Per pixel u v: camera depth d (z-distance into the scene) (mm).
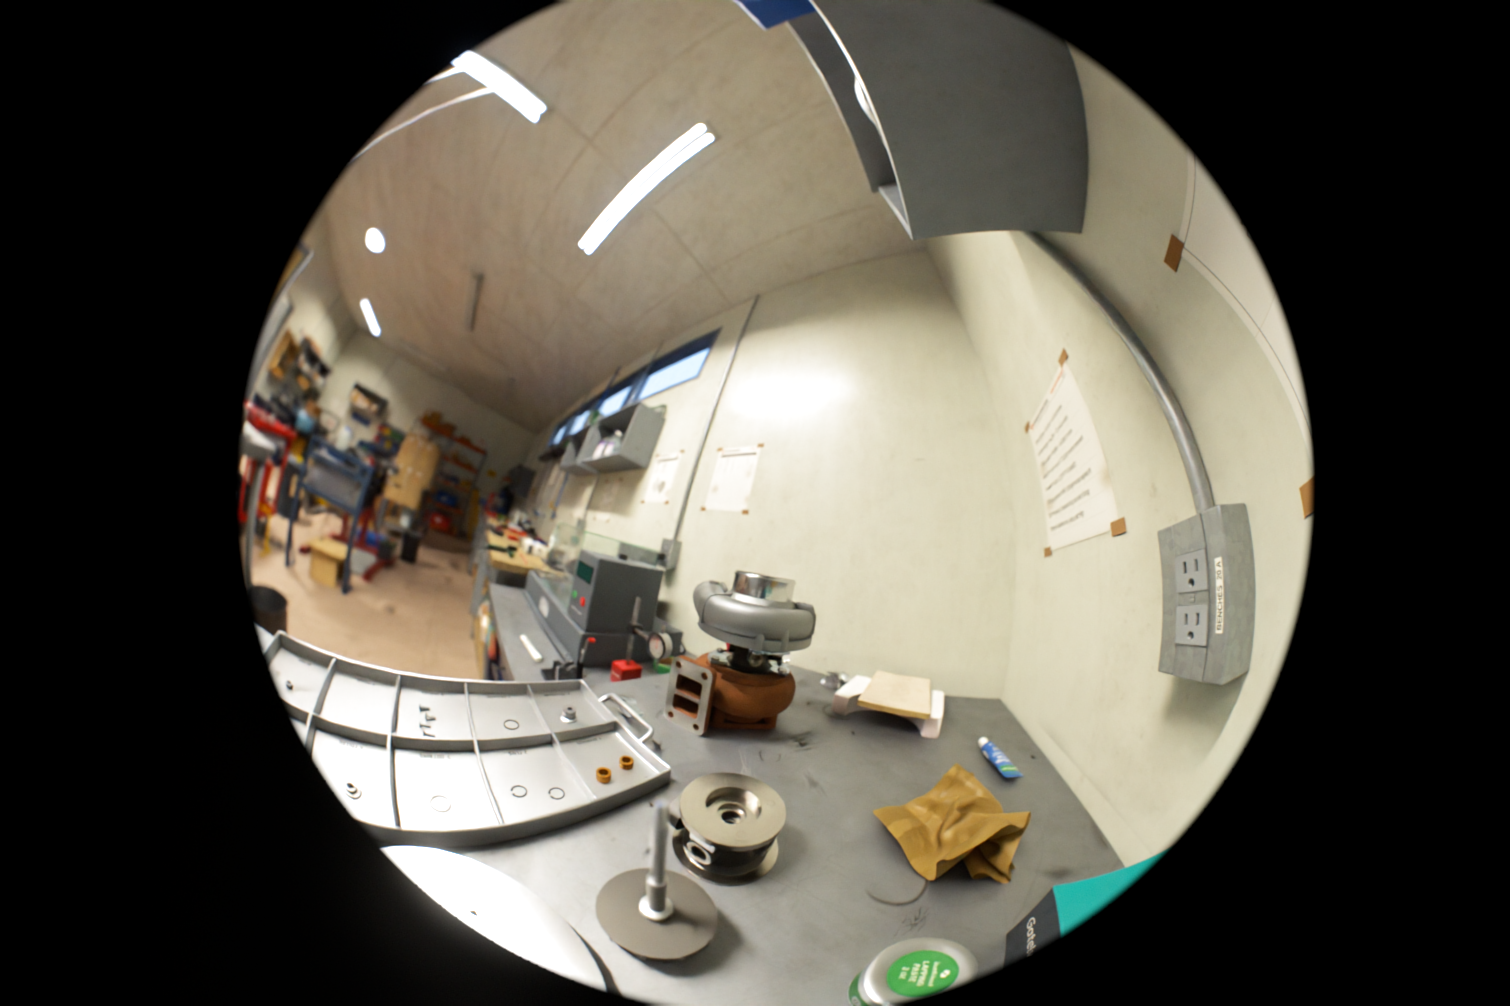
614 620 563
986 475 594
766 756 237
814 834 113
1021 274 281
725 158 720
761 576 370
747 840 80
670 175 792
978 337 649
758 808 118
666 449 1356
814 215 1012
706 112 462
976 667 438
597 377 2769
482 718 114
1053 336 254
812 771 212
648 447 1382
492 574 798
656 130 520
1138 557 119
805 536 795
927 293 921
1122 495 153
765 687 304
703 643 812
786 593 377
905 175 145
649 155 655
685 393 1501
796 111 461
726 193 922
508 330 1871
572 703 226
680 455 1265
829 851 92
